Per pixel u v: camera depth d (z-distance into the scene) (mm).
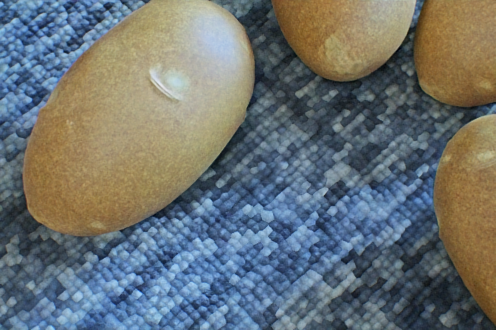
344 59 419
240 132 463
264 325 428
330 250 441
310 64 435
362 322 429
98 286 433
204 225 445
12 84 471
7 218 445
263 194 451
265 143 461
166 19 414
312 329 427
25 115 465
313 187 453
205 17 419
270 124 465
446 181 403
